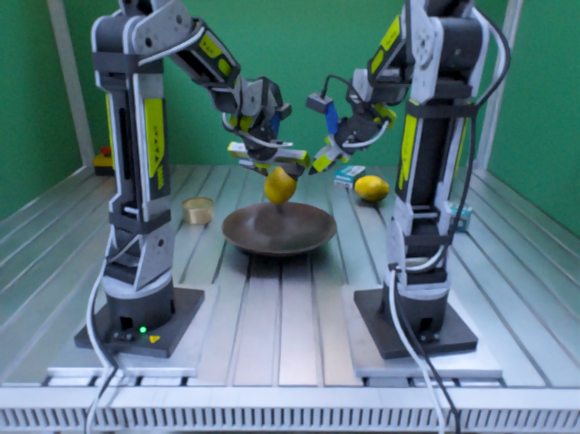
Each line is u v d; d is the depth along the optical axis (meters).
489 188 1.205
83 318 0.640
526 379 0.555
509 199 1.129
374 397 0.530
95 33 0.493
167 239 0.594
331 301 0.707
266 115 0.806
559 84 1.000
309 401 0.523
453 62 0.465
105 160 1.260
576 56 0.942
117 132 0.551
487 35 0.454
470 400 0.527
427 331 0.595
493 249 0.876
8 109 1.001
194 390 0.538
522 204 1.098
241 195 1.174
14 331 0.635
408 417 0.531
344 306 0.671
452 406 0.498
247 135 0.745
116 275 0.576
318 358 0.603
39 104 1.122
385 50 0.598
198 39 0.562
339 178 1.206
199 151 1.365
